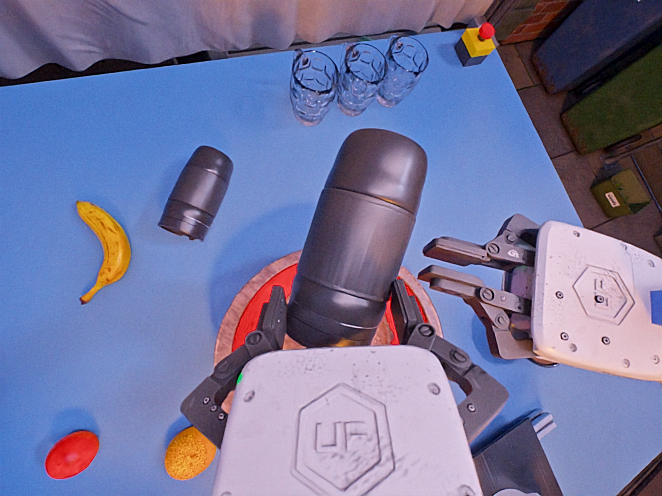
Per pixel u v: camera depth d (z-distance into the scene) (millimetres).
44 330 425
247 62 596
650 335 172
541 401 606
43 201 458
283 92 602
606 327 173
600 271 183
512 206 693
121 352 443
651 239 2059
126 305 457
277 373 124
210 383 144
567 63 1892
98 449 413
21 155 463
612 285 181
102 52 513
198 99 554
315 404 111
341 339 182
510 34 2005
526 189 715
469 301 209
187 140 533
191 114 545
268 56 611
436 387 117
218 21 527
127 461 418
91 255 459
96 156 490
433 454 95
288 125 590
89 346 434
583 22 1740
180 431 441
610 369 170
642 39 1656
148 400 439
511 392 593
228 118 561
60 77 651
